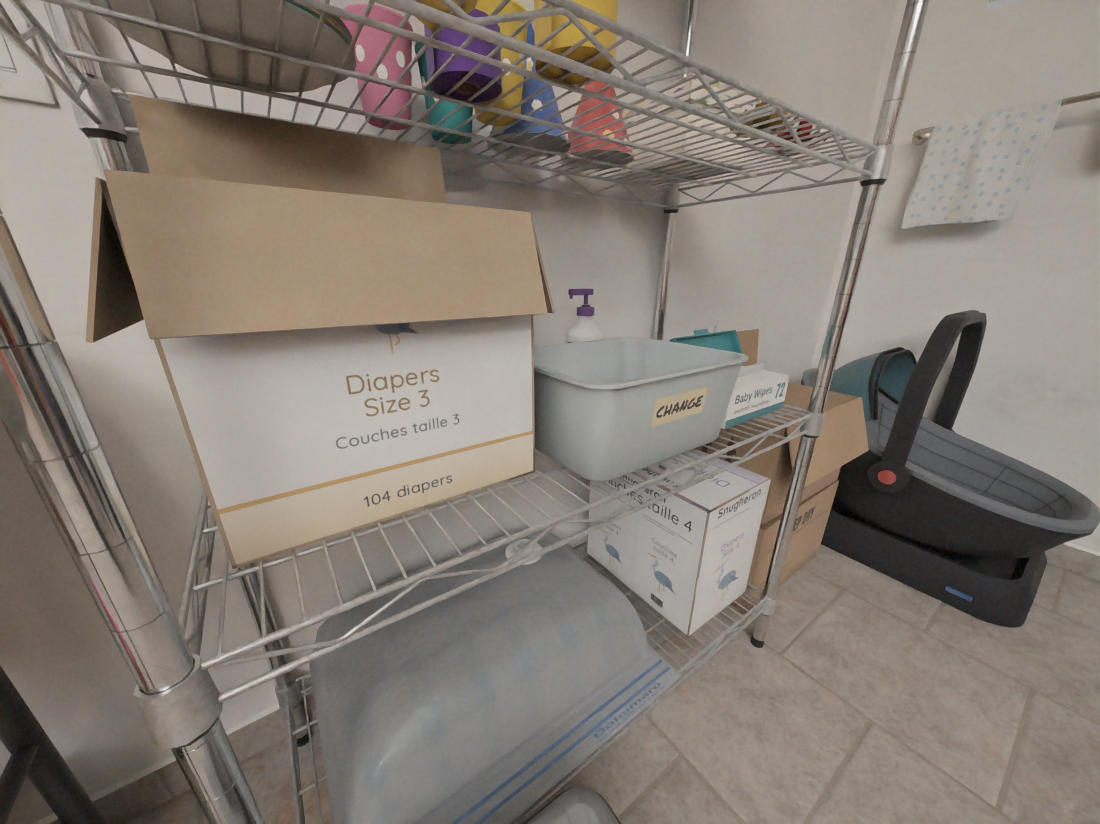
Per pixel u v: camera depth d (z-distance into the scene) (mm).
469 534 837
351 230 301
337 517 368
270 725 695
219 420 296
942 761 690
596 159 631
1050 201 1037
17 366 166
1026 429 1150
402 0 212
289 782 659
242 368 295
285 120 468
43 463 179
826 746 712
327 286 291
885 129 556
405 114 468
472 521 832
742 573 828
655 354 678
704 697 794
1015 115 1006
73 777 474
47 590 487
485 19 237
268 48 321
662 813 623
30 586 477
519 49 253
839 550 1200
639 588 849
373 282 309
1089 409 1053
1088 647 902
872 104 1273
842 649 896
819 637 926
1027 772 675
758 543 913
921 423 1261
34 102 382
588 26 312
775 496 893
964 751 704
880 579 1103
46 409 175
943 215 1146
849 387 1102
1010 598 932
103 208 240
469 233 353
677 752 703
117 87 408
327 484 354
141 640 219
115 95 394
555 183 720
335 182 459
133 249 236
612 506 868
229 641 625
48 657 505
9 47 363
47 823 549
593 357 667
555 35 298
